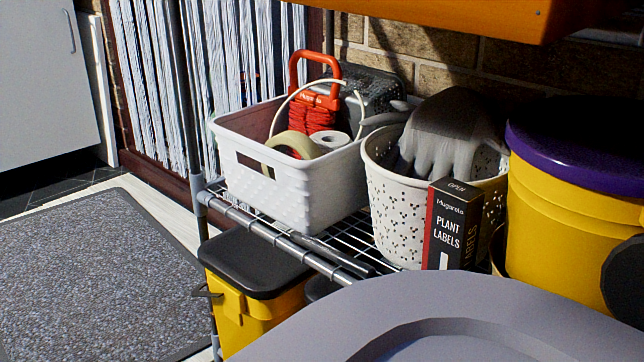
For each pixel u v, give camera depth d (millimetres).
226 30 1327
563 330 252
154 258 1466
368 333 252
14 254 1492
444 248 596
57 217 1659
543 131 530
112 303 1308
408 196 649
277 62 2354
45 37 1700
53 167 1990
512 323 256
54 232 1586
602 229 471
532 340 248
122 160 1969
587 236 481
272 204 816
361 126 777
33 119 1752
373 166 667
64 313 1279
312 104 889
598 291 500
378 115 773
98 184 1859
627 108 581
